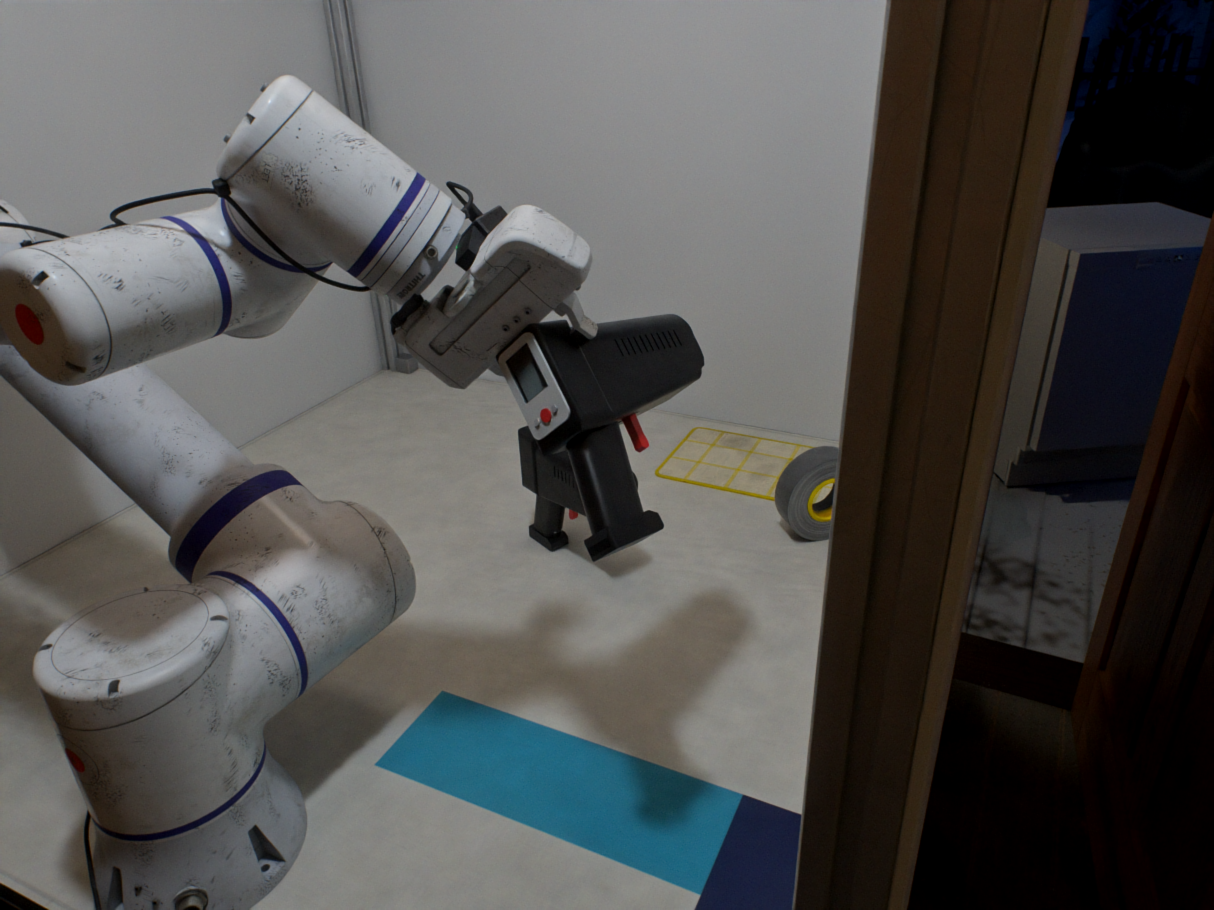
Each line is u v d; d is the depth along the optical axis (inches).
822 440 68.07
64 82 52.73
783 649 46.61
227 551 36.10
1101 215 112.49
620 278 69.97
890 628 12.60
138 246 25.73
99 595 52.43
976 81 9.24
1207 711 48.63
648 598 50.79
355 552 37.39
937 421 10.95
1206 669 49.57
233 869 33.46
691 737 41.27
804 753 40.26
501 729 42.01
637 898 34.06
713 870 35.05
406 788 39.04
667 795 38.34
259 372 69.90
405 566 39.02
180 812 31.72
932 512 11.50
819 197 60.67
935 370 10.69
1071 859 66.95
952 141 9.87
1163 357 104.23
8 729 42.96
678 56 60.71
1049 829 69.31
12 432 53.56
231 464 38.62
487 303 29.49
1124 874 58.54
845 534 12.20
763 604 50.05
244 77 63.88
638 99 63.19
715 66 59.94
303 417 74.11
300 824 36.51
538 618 49.41
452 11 66.46
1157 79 165.04
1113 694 68.58
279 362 71.59
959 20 9.36
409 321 31.26
